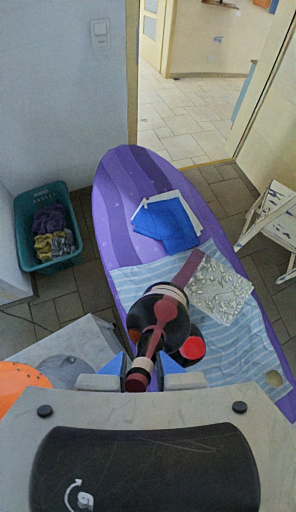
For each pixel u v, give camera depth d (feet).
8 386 0.746
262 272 4.771
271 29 3.017
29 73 2.420
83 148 4.144
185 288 1.613
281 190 3.959
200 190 5.666
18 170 3.910
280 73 3.468
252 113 4.774
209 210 2.256
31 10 1.649
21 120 3.036
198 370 1.583
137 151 2.551
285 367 1.607
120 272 1.899
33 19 1.767
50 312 4.154
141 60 9.473
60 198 4.902
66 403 0.234
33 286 4.125
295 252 3.495
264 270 4.795
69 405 0.231
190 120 7.052
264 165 5.165
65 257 3.785
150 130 6.653
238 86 8.792
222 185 5.799
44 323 4.049
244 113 5.026
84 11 1.921
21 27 1.793
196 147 6.412
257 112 4.688
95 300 4.328
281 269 4.827
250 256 4.935
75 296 4.334
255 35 7.166
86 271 4.575
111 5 1.951
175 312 0.604
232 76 9.211
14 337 3.864
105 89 3.167
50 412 0.208
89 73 2.808
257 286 4.623
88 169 4.724
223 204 5.519
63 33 2.103
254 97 4.461
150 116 7.017
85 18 2.016
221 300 1.558
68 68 2.606
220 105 7.725
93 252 4.768
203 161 6.156
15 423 0.182
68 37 2.181
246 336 1.709
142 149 2.574
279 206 2.999
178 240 2.027
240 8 5.855
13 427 0.175
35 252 4.449
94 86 3.045
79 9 1.874
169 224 2.045
